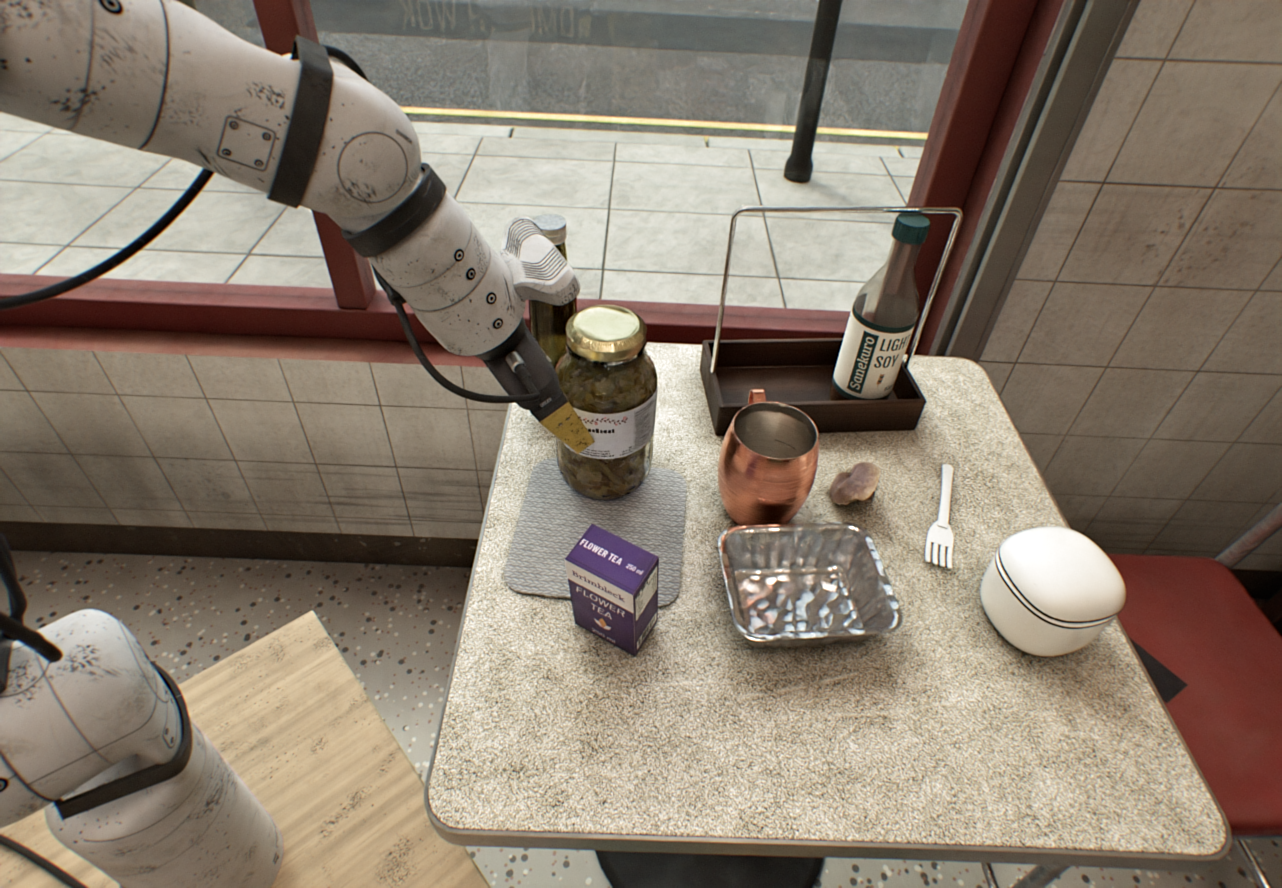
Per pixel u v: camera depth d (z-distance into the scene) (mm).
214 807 524
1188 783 575
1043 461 1354
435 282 475
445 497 1445
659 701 604
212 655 1421
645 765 566
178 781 470
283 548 1563
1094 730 602
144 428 1329
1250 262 1070
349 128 370
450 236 463
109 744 416
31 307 1225
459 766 559
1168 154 965
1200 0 845
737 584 691
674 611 668
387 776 690
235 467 1395
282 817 660
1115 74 899
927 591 696
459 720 585
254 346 1238
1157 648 965
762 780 561
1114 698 624
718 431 835
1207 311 1128
